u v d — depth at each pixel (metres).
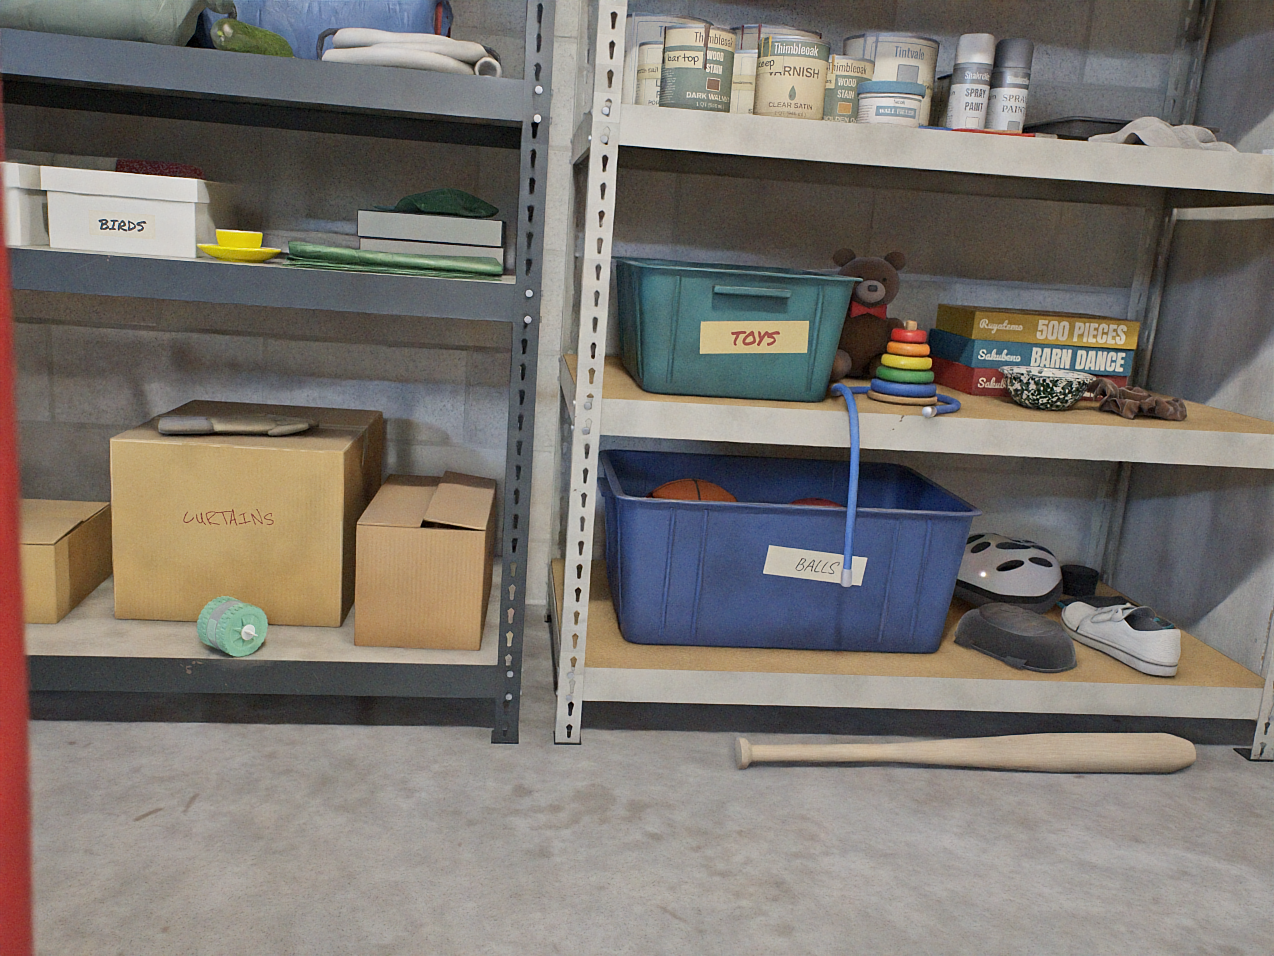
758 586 1.877
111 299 2.226
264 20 1.818
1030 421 1.767
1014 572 2.193
